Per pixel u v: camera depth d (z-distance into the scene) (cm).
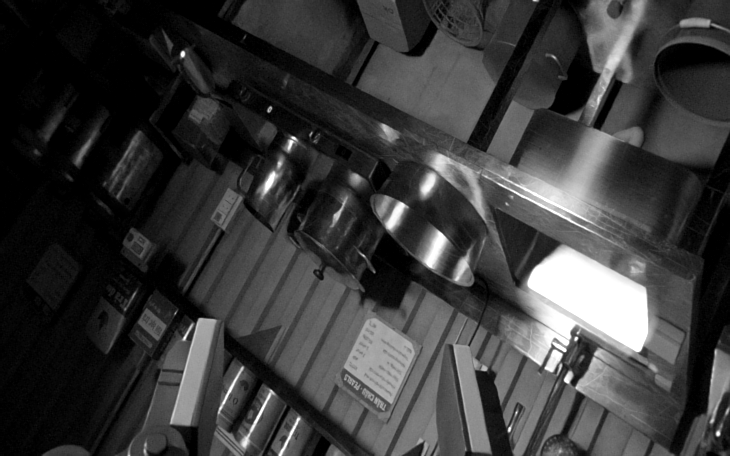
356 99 181.3
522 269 200.0
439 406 20.7
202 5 217.2
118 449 249.6
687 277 136.5
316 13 247.0
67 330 279.4
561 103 237.9
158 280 236.7
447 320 223.4
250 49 201.8
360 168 191.7
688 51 183.1
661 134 221.7
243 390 215.5
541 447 201.9
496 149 240.1
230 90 220.3
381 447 215.8
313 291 247.2
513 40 214.0
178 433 16.3
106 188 262.7
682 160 216.4
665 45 170.3
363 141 193.8
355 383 225.7
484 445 17.3
